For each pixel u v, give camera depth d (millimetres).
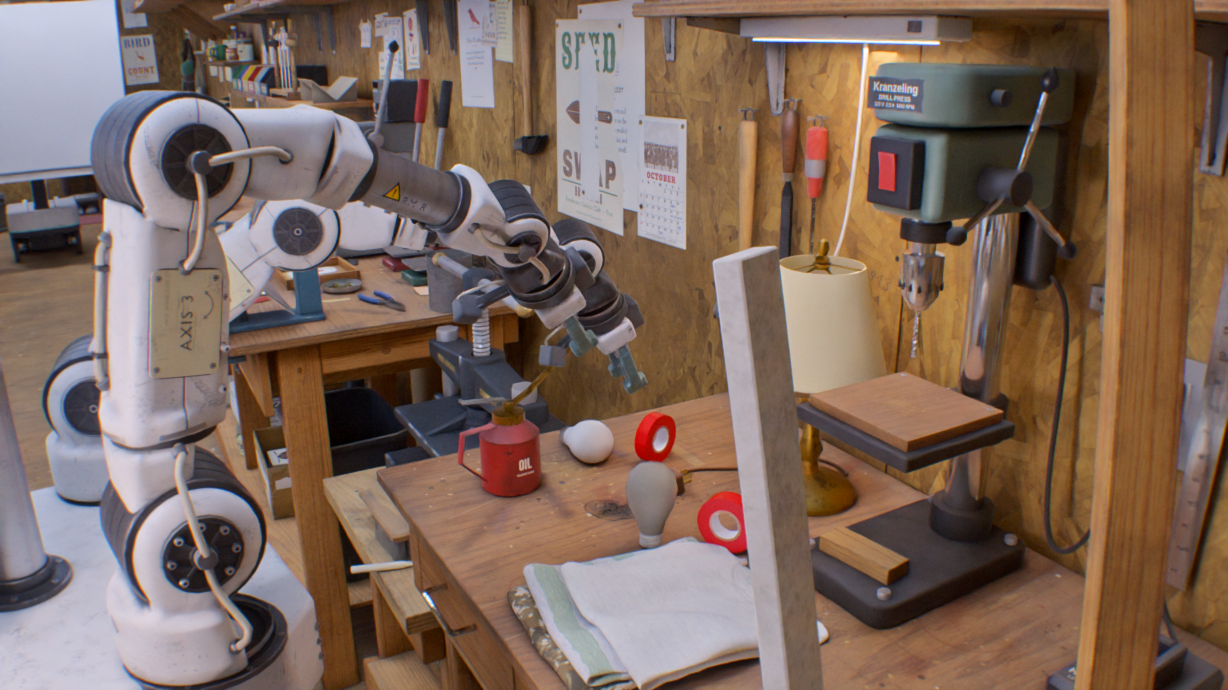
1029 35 954
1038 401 1021
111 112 598
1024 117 843
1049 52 936
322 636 2094
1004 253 930
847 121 1218
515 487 1187
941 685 826
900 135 848
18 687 641
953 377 1127
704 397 1521
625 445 1343
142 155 565
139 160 565
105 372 629
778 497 358
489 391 1601
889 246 1188
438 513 1149
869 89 850
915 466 852
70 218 6611
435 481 1233
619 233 1796
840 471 1257
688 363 1656
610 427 1406
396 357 2010
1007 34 978
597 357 1963
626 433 1384
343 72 3444
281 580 796
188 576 632
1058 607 936
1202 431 837
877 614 906
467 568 1028
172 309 604
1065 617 919
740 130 1372
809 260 1156
